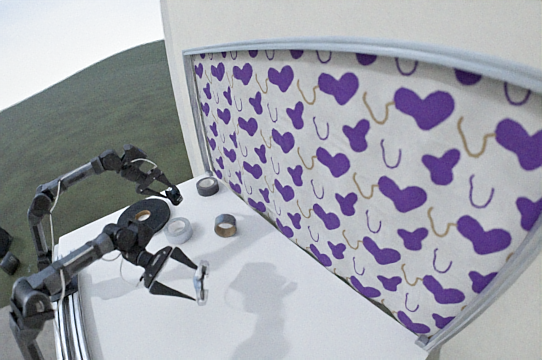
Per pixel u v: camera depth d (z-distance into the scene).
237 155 1.049
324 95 0.536
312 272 0.778
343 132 0.528
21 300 0.252
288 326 0.612
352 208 0.593
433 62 0.280
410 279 0.512
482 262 0.328
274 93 0.676
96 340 0.532
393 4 0.369
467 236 0.350
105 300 0.671
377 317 0.597
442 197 0.385
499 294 0.274
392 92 0.395
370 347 0.520
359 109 0.466
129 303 0.673
